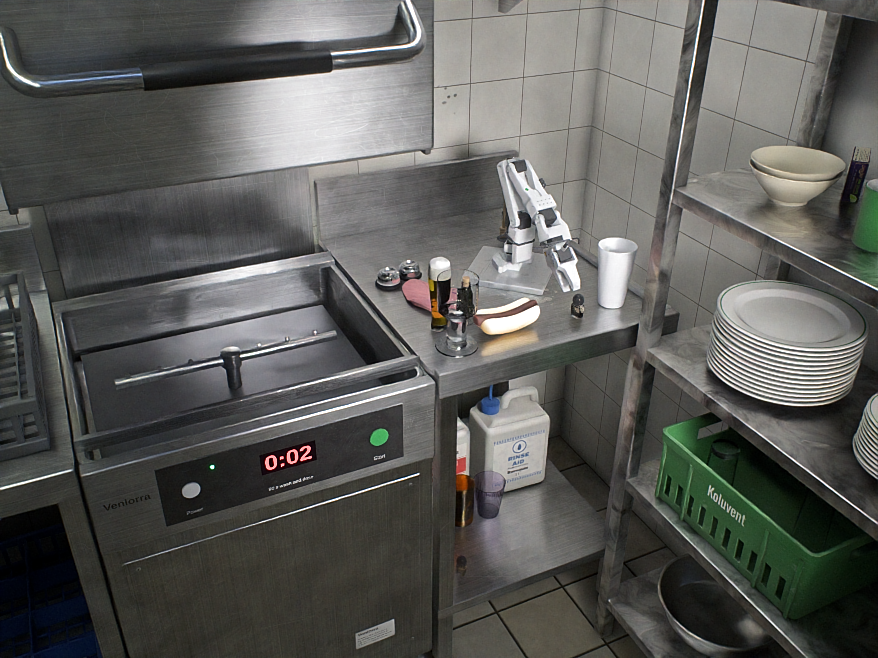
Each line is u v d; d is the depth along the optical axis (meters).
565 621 2.141
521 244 1.814
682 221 2.014
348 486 1.567
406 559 1.732
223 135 1.148
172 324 1.901
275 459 1.442
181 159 1.139
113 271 1.797
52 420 1.411
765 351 1.451
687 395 2.140
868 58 1.482
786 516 1.728
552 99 2.174
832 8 1.120
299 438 1.445
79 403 1.635
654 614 1.988
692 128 1.437
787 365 1.426
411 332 1.669
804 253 1.250
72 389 1.511
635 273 2.229
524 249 1.834
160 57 1.067
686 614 1.978
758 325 1.496
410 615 1.823
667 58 1.941
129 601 1.469
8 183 1.060
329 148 1.224
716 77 1.814
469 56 2.015
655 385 2.256
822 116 1.561
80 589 1.928
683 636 1.849
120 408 1.658
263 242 1.916
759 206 1.409
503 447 2.140
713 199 1.436
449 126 2.080
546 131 2.213
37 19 0.990
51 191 1.086
